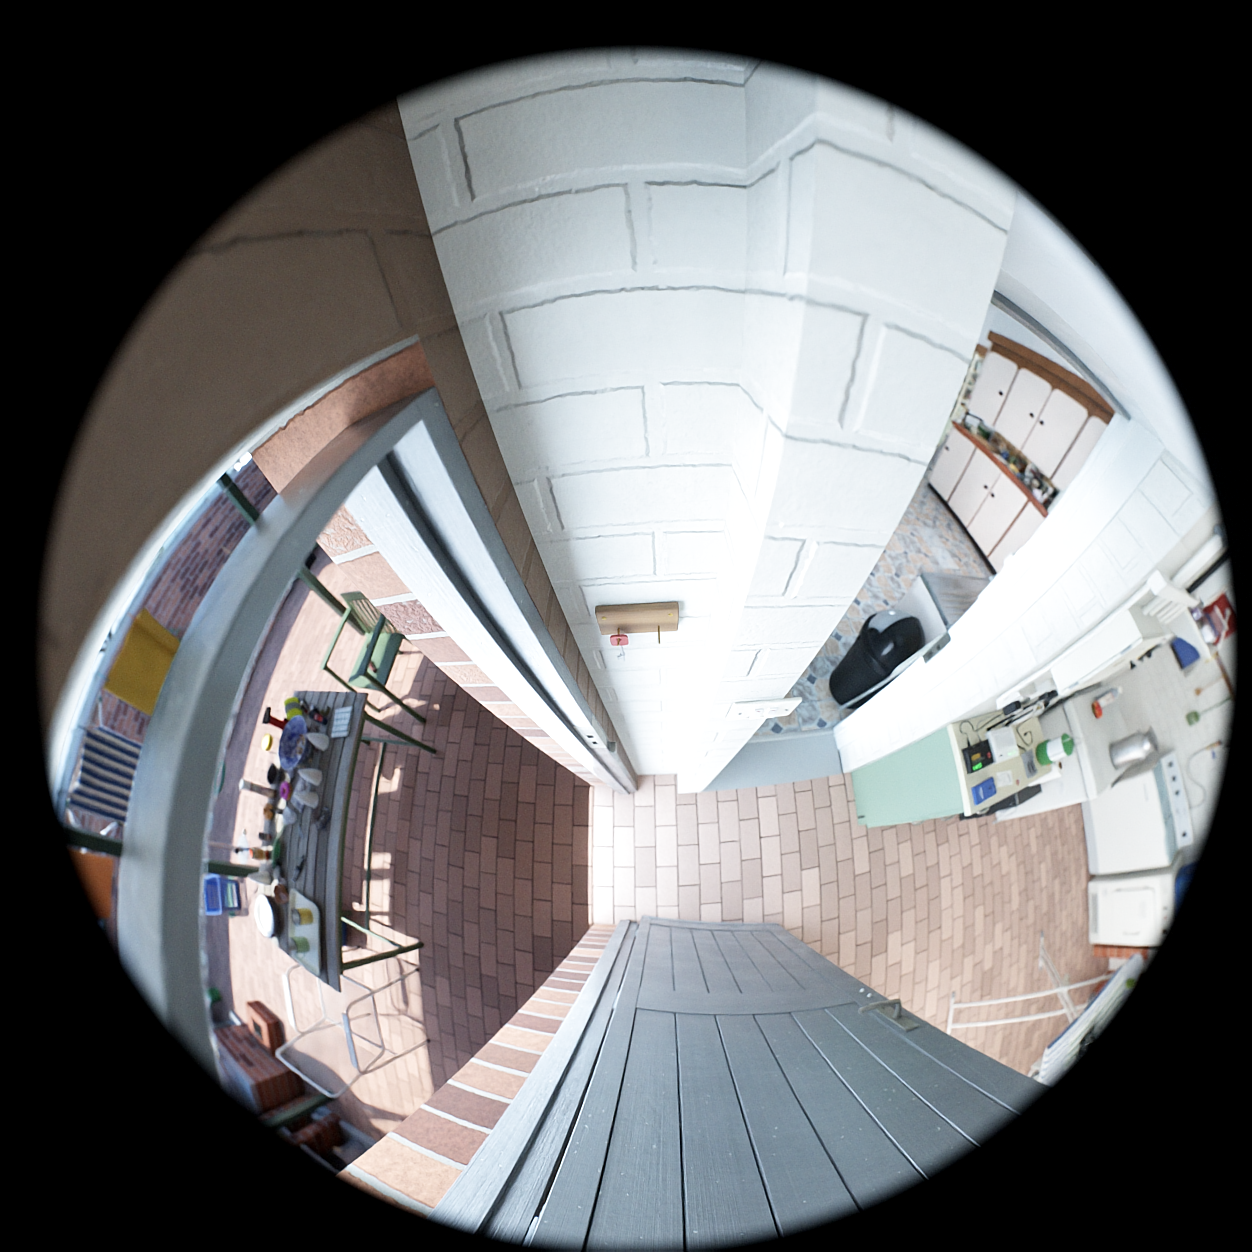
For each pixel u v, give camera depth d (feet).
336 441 0.454
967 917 3.196
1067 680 1.281
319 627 8.605
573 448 0.900
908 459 0.509
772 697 1.684
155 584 3.539
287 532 0.253
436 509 0.708
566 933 4.394
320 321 0.180
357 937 3.952
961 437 7.136
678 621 1.650
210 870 1.962
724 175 0.208
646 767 5.154
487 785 5.840
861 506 0.648
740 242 0.357
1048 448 3.698
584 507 1.103
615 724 3.172
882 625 4.384
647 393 0.749
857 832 4.762
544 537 1.216
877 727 4.369
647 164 0.198
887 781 4.142
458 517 0.740
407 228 0.210
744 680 1.486
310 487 0.317
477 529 0.787
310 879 2.714
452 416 0.598
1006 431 5.093
